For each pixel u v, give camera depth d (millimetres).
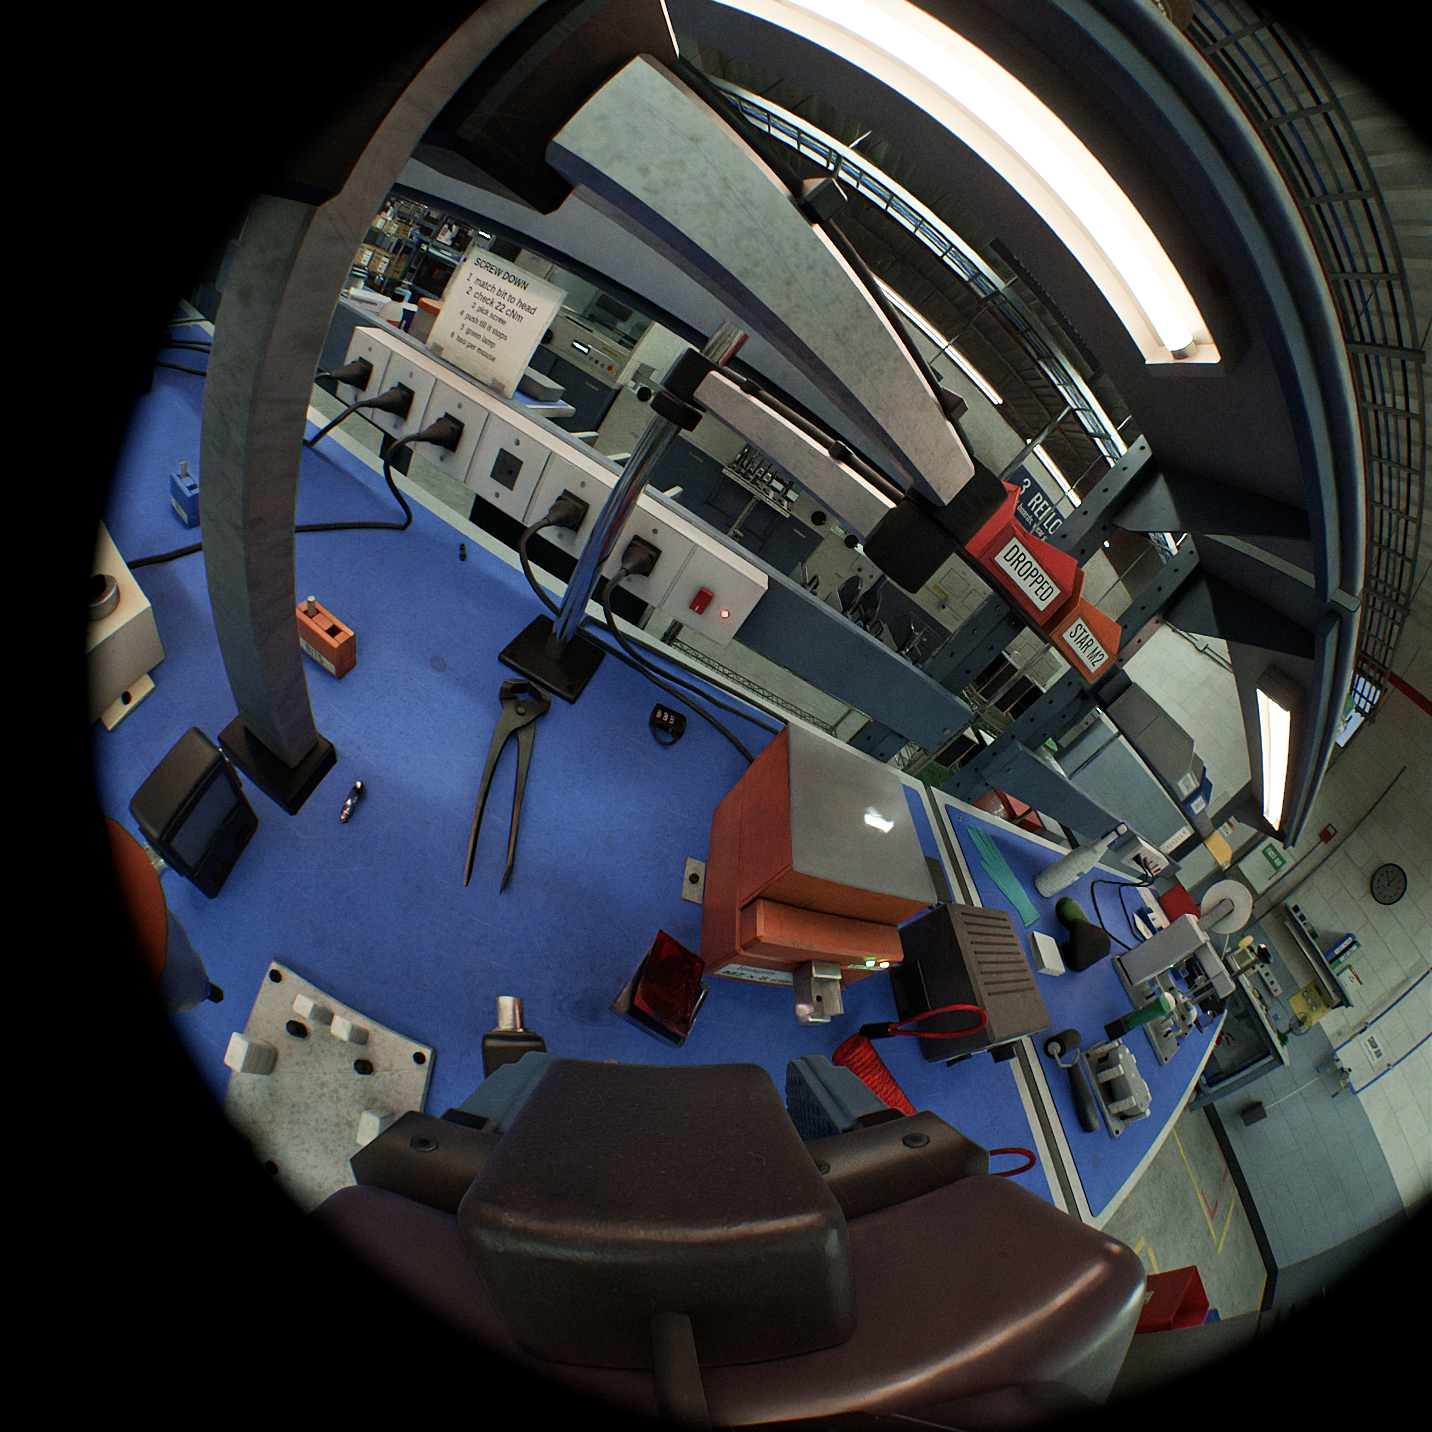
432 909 133
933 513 180
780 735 317
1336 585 259
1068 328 1521
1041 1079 317
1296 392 152
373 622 193
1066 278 283
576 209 177
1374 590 1201
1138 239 163
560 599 406
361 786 130
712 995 227
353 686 157
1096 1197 175
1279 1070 1191
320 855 88
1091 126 89
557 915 195
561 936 187
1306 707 500
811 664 526
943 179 236
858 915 260
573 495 321
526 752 252
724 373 233
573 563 820
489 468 280
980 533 328
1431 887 896
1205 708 3525
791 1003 260
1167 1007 414
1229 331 173
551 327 1661
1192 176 77
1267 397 206
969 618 1646
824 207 51
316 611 129
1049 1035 387
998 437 3490
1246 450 284
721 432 2361
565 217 178
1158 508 439
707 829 345
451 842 169
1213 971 512
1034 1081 311
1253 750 961
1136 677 4445
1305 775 576
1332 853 1817
